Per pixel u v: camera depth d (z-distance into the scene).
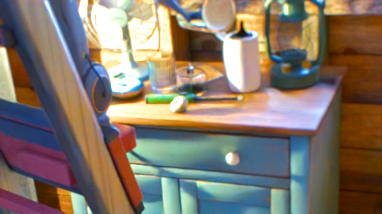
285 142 1.845
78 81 1.246
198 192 2.038
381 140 2.317
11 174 1.700
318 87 1.984
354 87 2.268
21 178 2.827
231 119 1.884
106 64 2.375
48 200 3.073
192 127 1.919
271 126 1.821
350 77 2.257
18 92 2.849
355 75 2.247
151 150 2.035
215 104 1.980
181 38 2.357
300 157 1.851
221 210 2.044
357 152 2.371
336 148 2.168
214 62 2.428
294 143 1.838
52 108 1.237
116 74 2.196
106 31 2.109
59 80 1.212
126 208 1.428
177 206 2.095
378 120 2.288
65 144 1.295
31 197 2.855
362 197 2.446
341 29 2.195
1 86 2.638
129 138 1.590
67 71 1.220
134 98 2.095
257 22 2.296
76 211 2.276
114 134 1.343
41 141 1.501
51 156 1.526
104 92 1.504
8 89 2.625
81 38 1.437
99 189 1.357
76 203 2.259
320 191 2.019
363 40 2.184
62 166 1.486
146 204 2.149
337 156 2.200
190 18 1.851
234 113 1.914
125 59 2.214
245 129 1.855
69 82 1.230
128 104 2.063
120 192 1.402
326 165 2.055
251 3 2.119
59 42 1.190
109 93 1.533
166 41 2.296
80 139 1.285
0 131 1.601
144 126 2.006
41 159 1.526
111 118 2.016
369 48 2.188
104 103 1.522
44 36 1.164
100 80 1.481
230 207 2.026
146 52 2.518
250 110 1.916
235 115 1.902
